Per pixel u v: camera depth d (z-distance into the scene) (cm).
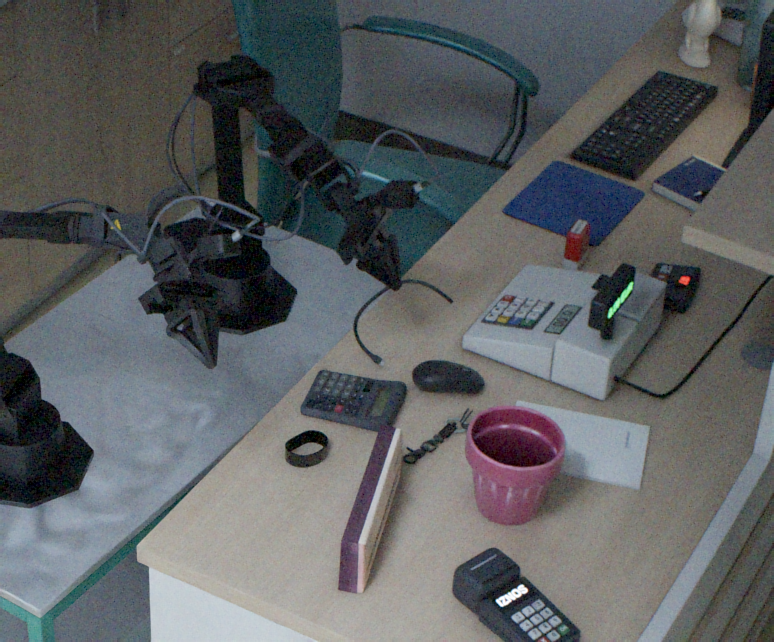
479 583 244.4
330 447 274.1
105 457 290.3
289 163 270.7
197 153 455.2
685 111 343.2
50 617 269.3
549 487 266.5
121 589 316.0
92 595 315.1
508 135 387.4
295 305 318.7
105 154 419.5
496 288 303.2
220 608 257.2
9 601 270.3
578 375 279.7
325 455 271.8
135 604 313.3
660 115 343.1
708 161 329.7
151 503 282.1
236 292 312.0
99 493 284.1
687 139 340.0
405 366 288.0
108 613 311.9
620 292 271.5
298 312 317.1
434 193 335.8
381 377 286.1
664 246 312.4
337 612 249.1
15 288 409.9
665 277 300.5
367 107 474.0
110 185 426.6
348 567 248.7
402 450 273.2
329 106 380.0
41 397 285.5
